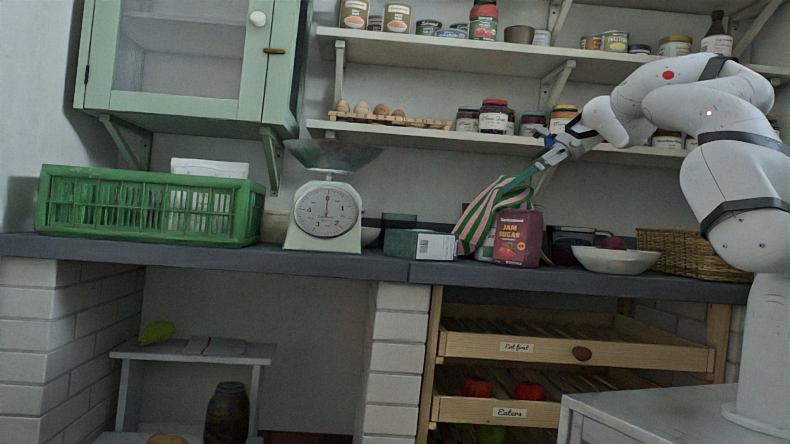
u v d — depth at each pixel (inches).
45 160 50.64
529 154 65.25
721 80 33.57
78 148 56.32
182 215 50.10
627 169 68.43
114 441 53.46
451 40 57.50
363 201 67.02
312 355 66.81
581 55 58.11
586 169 68.21
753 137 28.45
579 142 49.04
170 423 61.12
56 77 51.02
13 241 43.76
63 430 49.92
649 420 26.84
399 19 58.56
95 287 52.90
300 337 66.73
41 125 49.44
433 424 47.69
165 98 52.37
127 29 52.59
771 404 26.48
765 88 32.77
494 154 67.73
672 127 33.41
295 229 48.92
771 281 27.80
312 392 66.86
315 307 66.77
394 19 58.53
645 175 68.53
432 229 66.60
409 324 46.81
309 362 66.80
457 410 47.77
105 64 52.10
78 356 51.00
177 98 52.42
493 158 67.72
